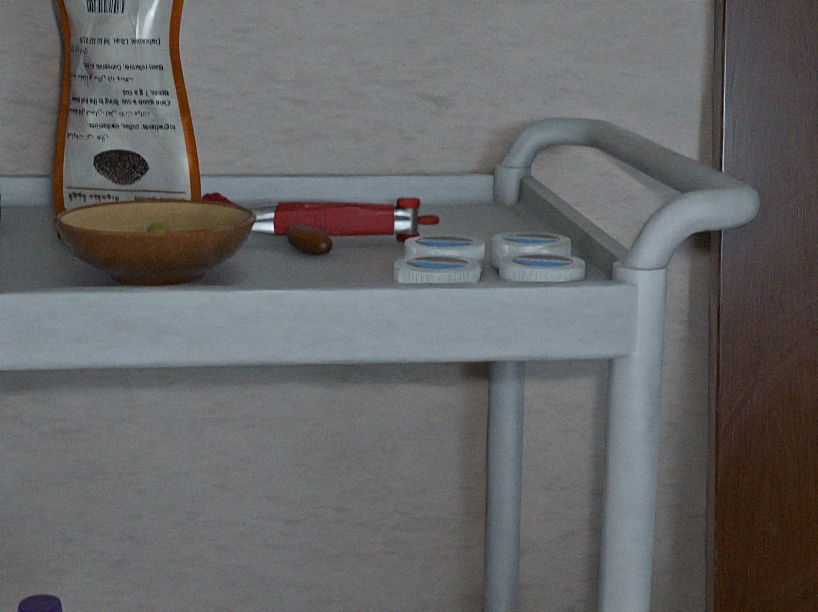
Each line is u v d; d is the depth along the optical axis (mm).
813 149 1195
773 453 1215
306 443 1255
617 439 786
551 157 1219
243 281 862
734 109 1185
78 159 958
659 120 1222
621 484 790
